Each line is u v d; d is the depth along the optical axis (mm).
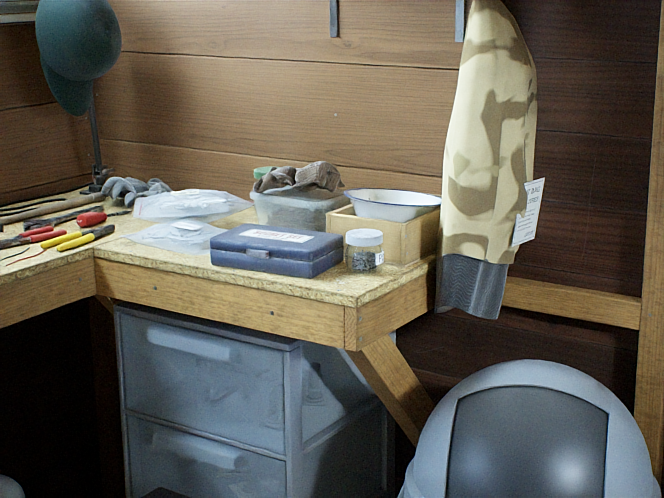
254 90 2098
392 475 2107
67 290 1841
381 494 2081
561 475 1517
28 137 2215
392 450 2092
